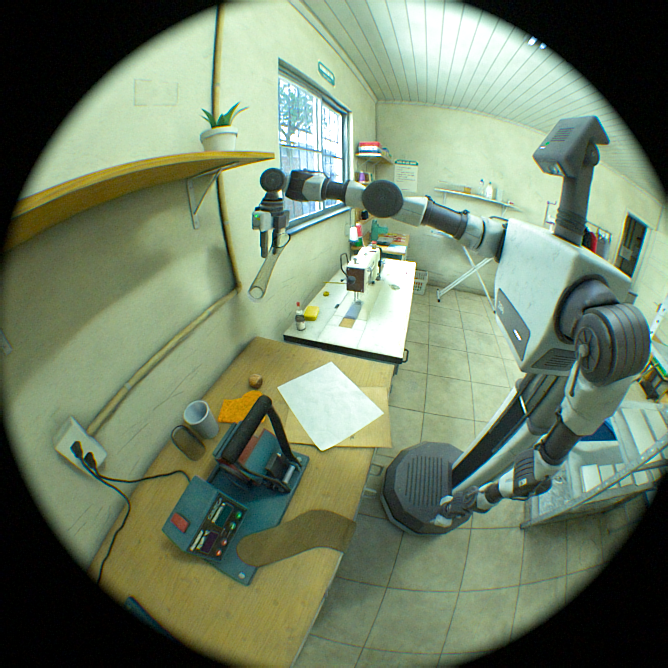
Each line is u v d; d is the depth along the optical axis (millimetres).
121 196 291
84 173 173
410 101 1777
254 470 395
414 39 569
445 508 573
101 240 282
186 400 626
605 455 576
